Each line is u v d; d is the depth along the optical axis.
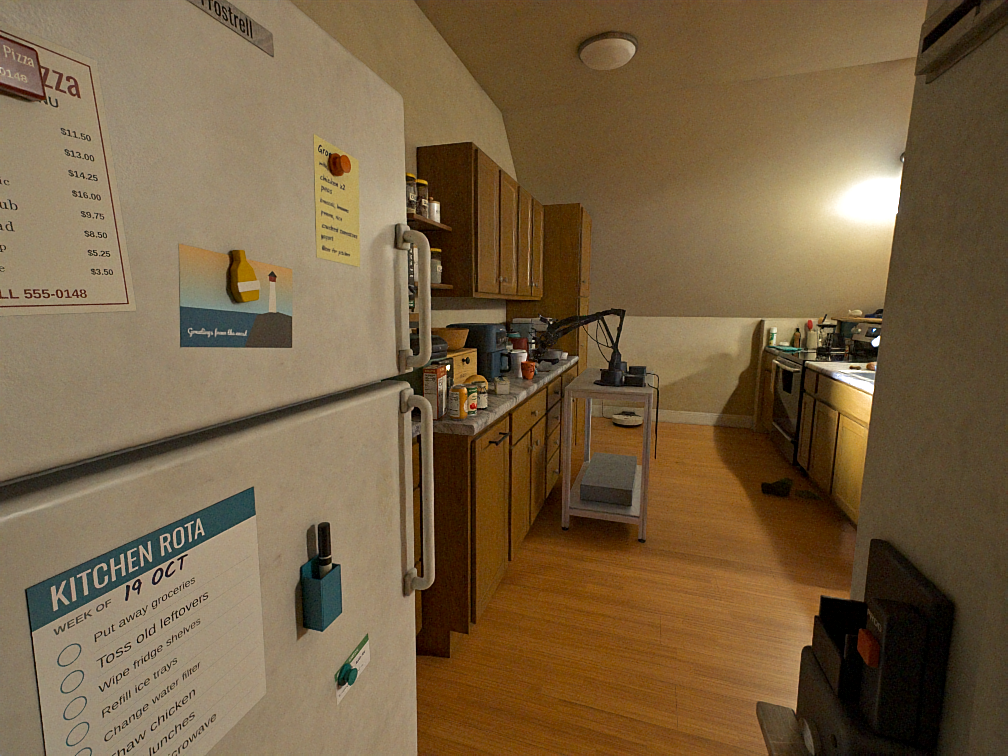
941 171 0.238
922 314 0.246
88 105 0.391
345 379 0.724
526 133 3.800
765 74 3.105
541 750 1.449
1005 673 0.181
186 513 0.487
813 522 2.978
